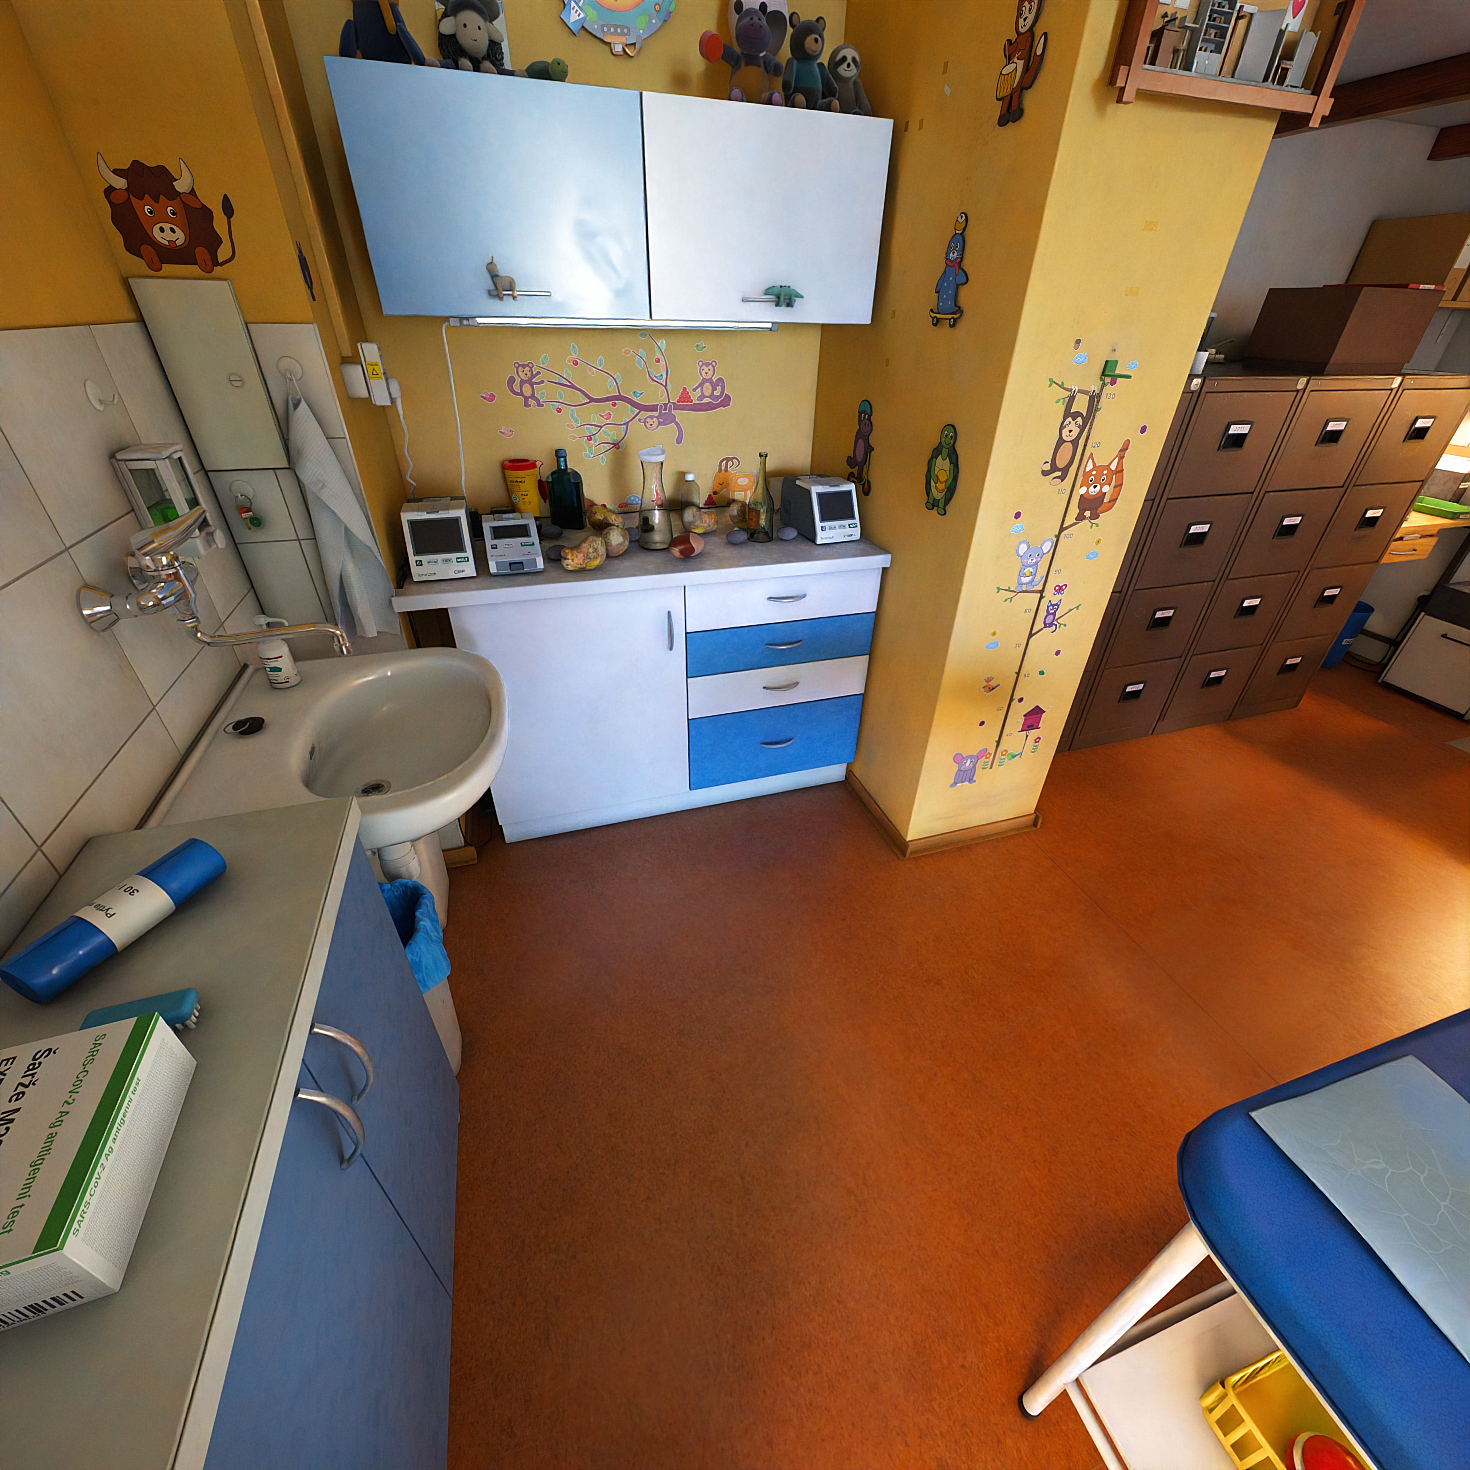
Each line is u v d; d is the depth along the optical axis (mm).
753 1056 1508
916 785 1951
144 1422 405
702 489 2238
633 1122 1381
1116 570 1725
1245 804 2330
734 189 1504
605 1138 1353
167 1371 424
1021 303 1287
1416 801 2366
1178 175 1239
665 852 2063
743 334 2023
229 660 1289
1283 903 1938
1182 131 1200
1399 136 2329
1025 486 1501
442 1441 899
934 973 1707
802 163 1517
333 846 832
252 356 1238
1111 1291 1159
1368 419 2139
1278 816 2277
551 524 2056
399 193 1337
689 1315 1119
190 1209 499
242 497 1344
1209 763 2540
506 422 1954
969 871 2022
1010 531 1555
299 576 1468
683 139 1429
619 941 1772
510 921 1821
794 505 2009
